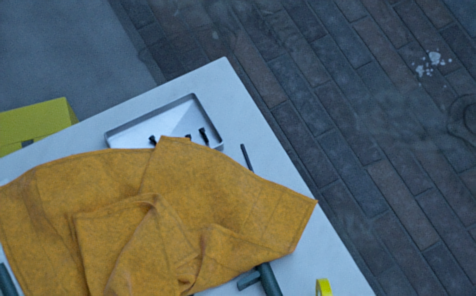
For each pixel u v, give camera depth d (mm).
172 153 1351
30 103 2275
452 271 2070
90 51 2340
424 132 2230
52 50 2343
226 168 1339
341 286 1285
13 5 2406
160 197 1323
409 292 2050
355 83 2289
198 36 2357
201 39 2352
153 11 2392
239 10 2391
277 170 1366
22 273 1297
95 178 1337
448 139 2217
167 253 1277
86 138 1393
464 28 2358
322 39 2347
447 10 2386
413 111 2252
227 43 2347
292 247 1303
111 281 1250
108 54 2335
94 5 2402
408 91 2277
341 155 2202
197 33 2361
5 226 1329
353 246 2103
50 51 2341
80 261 1291
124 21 2384
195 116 1405
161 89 1429
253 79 2298
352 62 2316
